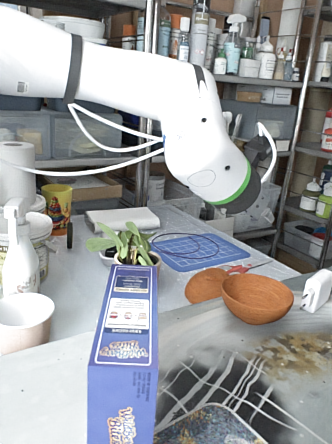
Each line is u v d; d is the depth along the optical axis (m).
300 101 1.771
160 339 0.595
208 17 1.394
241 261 0.989
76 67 0.575
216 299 0.720
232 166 0.609
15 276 0.657
